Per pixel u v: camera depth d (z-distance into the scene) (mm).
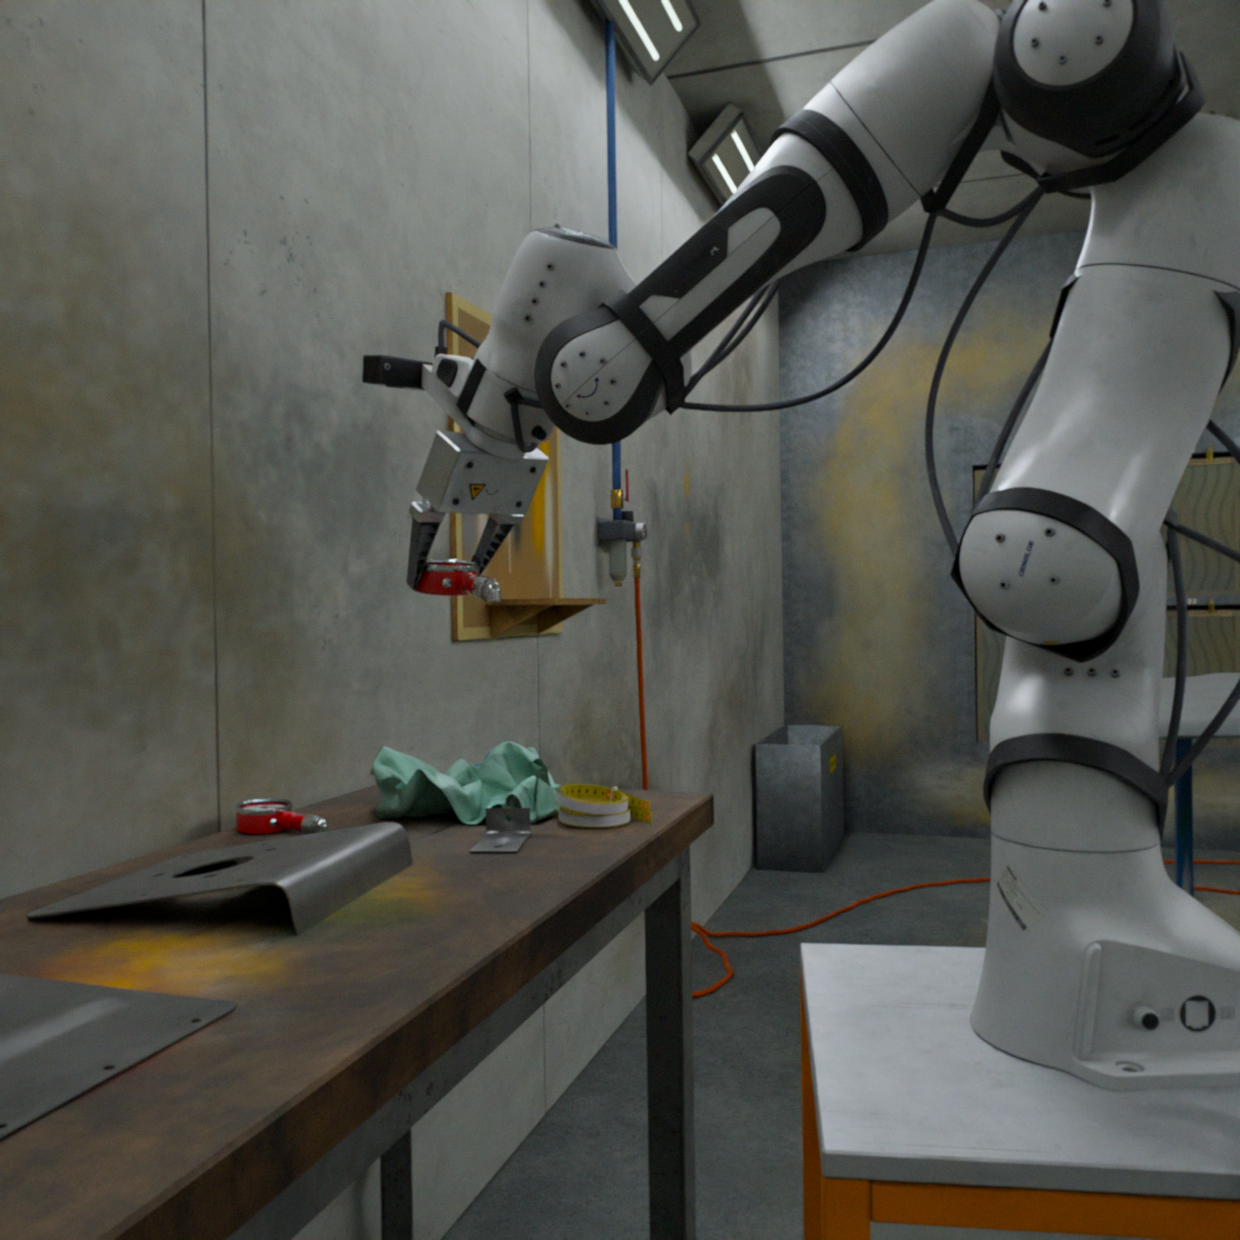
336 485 1527
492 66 2045
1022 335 4700
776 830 4255
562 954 991
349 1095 609
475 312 1932
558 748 2325
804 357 5000
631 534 2596
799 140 784
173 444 1217
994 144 785
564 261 878
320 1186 625
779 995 2899
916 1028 776
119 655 1137
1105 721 718
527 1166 2031
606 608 2638
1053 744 714
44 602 1046
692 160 3462
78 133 1093
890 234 4635
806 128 780
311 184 1478
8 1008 695
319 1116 582
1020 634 687
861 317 4916
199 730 1252
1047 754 712
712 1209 1877
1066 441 692
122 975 758
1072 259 4632
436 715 1802
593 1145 2107
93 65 1113
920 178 790
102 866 1111
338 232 1540
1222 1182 577
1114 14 640
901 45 758
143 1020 671
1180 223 674
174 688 1214
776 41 3031
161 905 939
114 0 1141
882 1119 640
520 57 2173
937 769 4835
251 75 1358
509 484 1004
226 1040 640
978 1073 700
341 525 1538
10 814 1006
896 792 4895
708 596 3647
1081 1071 690
